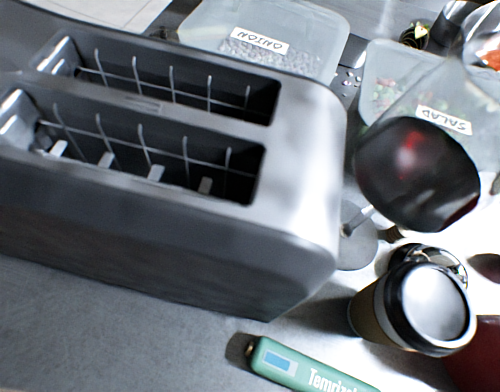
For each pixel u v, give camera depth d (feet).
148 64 0.640
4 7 0.593
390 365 0.908
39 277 0.897
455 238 1.156
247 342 0.891
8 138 0.529
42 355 0.809
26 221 0.502
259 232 0.442
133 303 0.901
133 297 0.909
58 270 0.915
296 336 0.916
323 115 0.581
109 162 0.605
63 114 0.583
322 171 0.524
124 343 0.846
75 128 0.619
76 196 0.441
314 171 0.513
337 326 0.945
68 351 0.819
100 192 0.440
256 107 0.689
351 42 1.427
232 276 0.507
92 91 0.525
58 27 0.593
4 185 0.442
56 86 0.521
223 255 0.448
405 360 0.920
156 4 6.287
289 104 0.572
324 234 0.478
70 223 0.453
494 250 1.153
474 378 0.842
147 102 0.526
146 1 6.298
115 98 0.524
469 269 1.100
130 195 0.441
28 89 0.531
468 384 0.865
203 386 0.822
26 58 0.542
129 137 0.604
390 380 0.888
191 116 0.527
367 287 0.844
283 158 0.509
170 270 0.563
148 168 0.702
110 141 0.634
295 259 0.449
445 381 0.910
